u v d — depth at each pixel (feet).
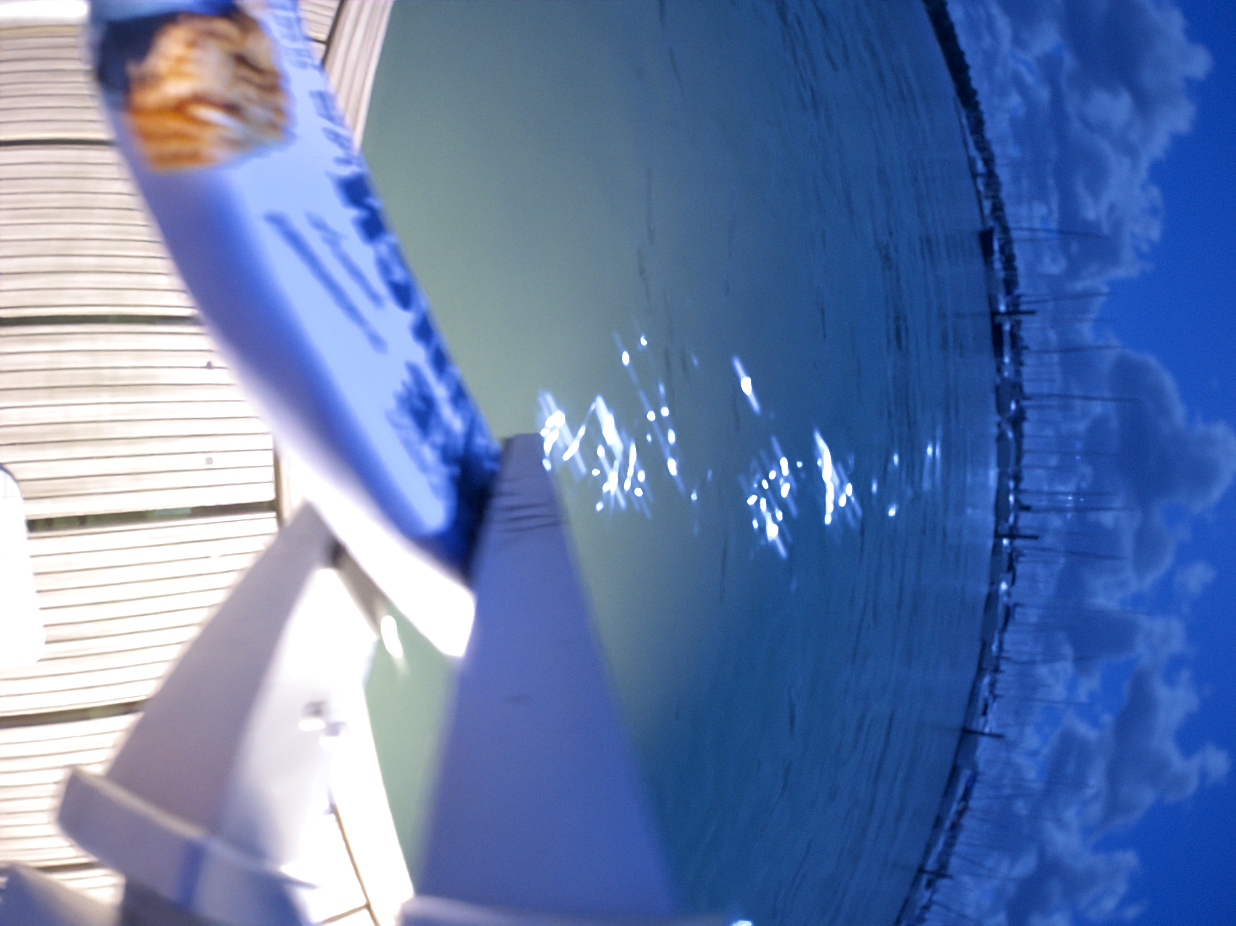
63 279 0.628
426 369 0.275
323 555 0.242
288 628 0.206
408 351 0.258
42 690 0.575
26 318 0.594
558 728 0.175
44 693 0.578
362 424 0.198
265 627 0.206
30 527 0.626
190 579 0.894
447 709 0.180
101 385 0.732
